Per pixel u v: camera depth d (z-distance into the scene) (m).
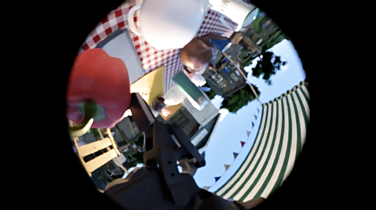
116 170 2.197
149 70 0.238
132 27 0.055
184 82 0.398
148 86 0.313
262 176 0.339
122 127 2.003
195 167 0.065
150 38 0.071
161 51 0.196
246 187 0.383
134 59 0.131
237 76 4.596
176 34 0.070
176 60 0.301
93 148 0.212
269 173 0.283
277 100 1.001
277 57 5.832
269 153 0.521
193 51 0.202
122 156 0.879
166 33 0.065
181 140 0.070
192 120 5.890
